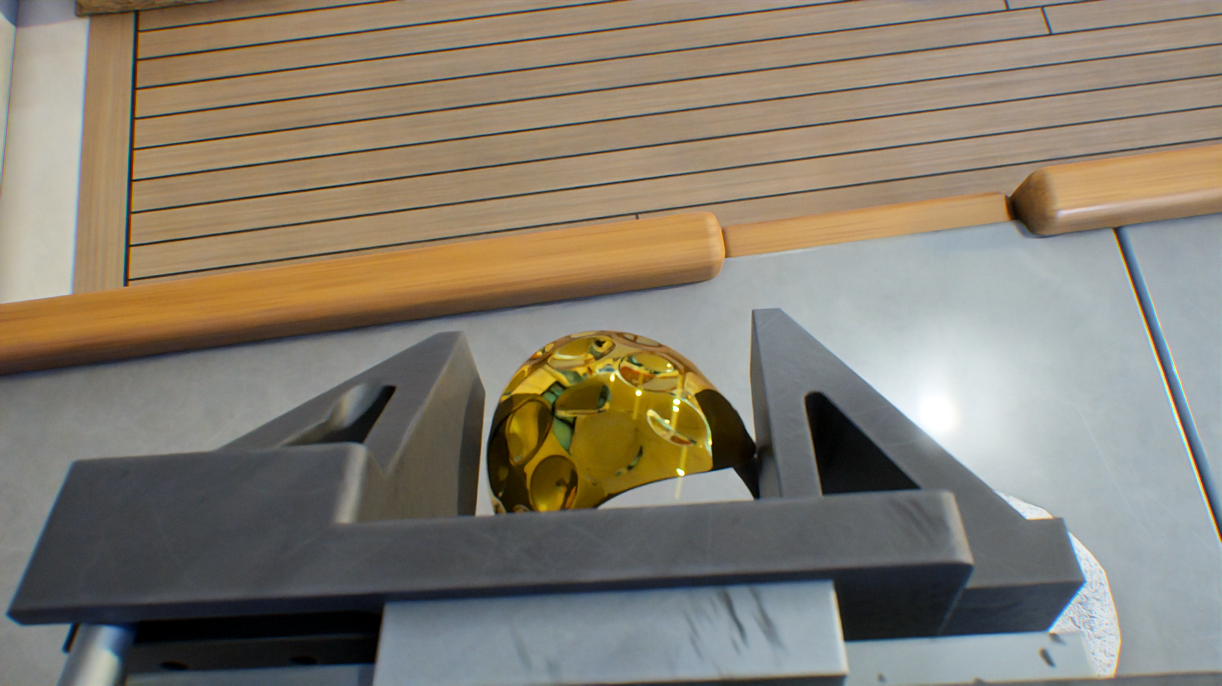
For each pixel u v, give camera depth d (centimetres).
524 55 139.5
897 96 136.5
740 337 27.5
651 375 12.5
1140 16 140.8
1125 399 26.7
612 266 26.8
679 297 27.9
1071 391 26.8
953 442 26.4
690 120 135.5
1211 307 27.6
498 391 27.0
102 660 8.1
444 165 133.4
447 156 133.9
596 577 7.6
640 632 7.5
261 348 27.5
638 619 7.6
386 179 132.8
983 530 10.2
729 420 12.5
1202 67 137.7
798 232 28.7
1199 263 28.1
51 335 26.2
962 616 10.4
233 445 10.3
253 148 134.6
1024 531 10.1
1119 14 141.0
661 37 140.3
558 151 134.0
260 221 130.8
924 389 26.9
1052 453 26.2
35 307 26.5
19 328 26.3
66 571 8.1
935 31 140.2
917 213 28.9
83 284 127.8
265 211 131.3
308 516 8.3
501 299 27.2
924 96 136.5
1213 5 141.4
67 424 26.8
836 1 142.3
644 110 136.1
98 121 136.4
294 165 133.7
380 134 135.2
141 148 134.9
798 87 137.2
